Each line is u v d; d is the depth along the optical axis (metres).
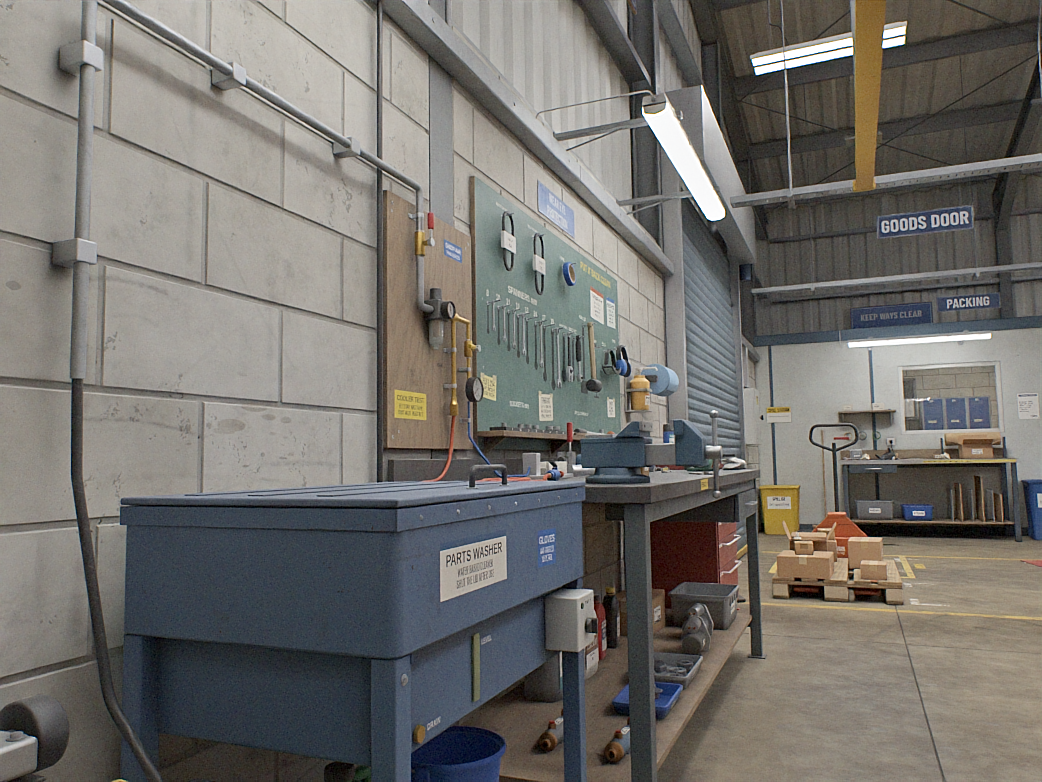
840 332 10.002
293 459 1.756
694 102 5.469
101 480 1.306
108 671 1.166
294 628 1.110
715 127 5.983
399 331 2.157
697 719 2.906
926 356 9.620
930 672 3.484
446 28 2.382
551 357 3.250
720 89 8.600
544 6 4.042
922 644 3.998
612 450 2.036
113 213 1.352
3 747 0.775
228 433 1.576
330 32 1.961
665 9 6.498
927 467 9.458
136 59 1.411
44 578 1.206
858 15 2.765
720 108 8.528
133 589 1.234
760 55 6.691
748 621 3.690
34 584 1.191
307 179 1.849
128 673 1.232
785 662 3.690
